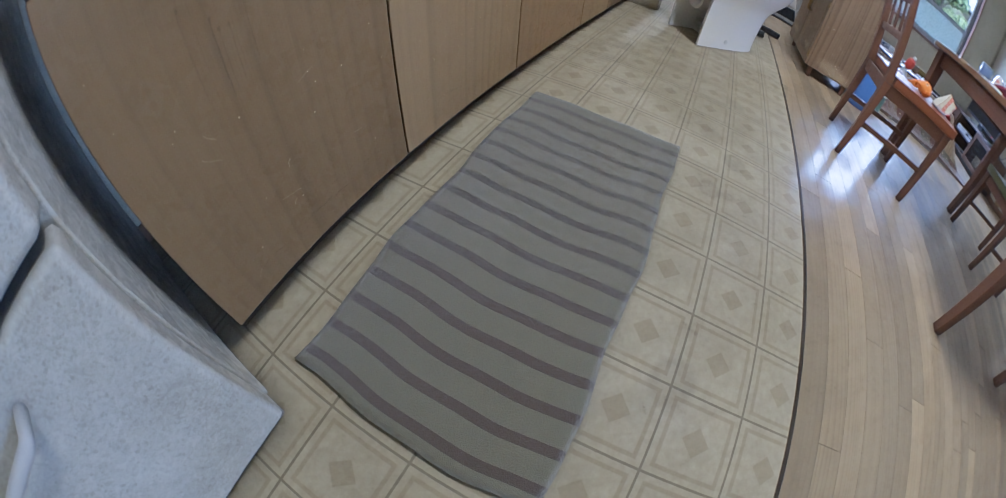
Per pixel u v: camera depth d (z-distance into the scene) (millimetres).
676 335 619
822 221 842
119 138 206
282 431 468
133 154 229
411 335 581
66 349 121
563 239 717
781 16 2516
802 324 644
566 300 638
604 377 570
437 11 564
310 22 363
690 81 1215
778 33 2112
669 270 700
